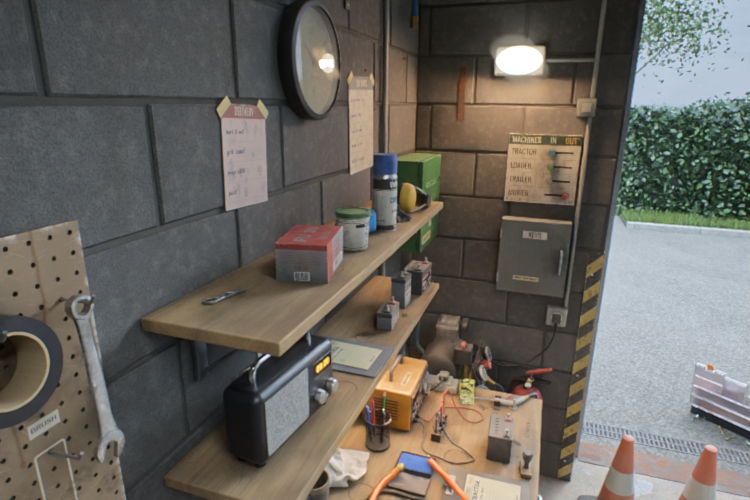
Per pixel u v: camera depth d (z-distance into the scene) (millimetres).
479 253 2285
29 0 563
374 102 1689
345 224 1095
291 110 1149
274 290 883
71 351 630
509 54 1945
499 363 2408
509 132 2098
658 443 2734
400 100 1956
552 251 2103
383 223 1287
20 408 515
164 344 834
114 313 721
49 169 603
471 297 2357
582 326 2215
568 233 2061
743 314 4464
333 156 1402
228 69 913
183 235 845
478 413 1697
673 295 4904
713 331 4119
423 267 1689
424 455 1491
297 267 915
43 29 577
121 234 718
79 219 650
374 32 1608
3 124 545
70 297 594
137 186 737
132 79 707
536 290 2171
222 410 1009
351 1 1408
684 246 6644
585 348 2238
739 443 2740
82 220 654
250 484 834
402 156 2003
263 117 1034
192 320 758
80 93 631
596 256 2113
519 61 1934
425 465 1429
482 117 2118
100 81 657
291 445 931
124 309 738
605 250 2292
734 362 3618
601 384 3319
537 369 2252
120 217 713
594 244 2109
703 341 3941
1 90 541
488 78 2067
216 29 870
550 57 1969
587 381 2491
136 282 755
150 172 758
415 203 1673
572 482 2445
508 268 2186
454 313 2409
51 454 617
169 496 878
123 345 742
